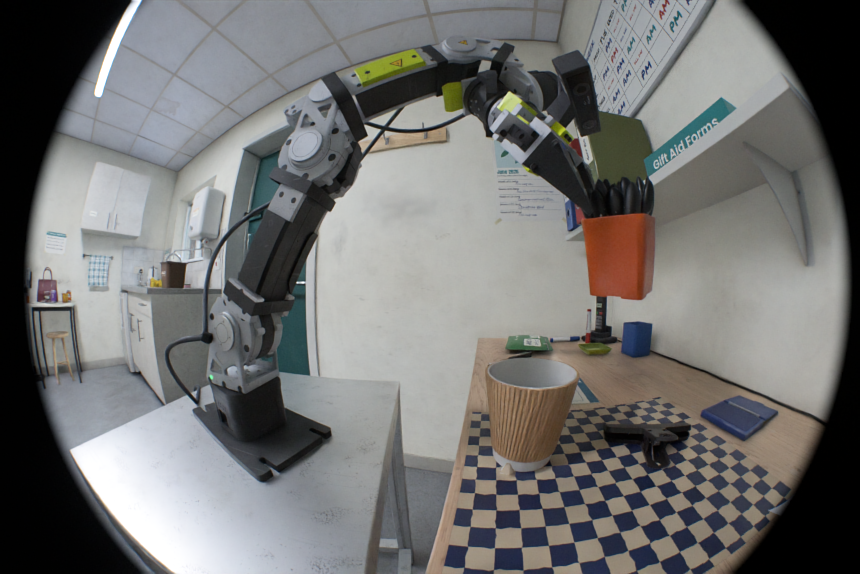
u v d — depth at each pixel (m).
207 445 0.160
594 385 0.398
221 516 0.082
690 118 0.283
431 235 1.018
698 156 0.177
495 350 0.743
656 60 0.295
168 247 1.682
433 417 0.996
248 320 0.200
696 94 0.228
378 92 0.236
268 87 1.146
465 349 0.977
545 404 0.186
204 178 1.503
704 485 0.078
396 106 0.273
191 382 0.979
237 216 1.411
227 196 1.364
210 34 0.469
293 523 0.110
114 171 0.732
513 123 0.150
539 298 0.922
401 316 1.035
